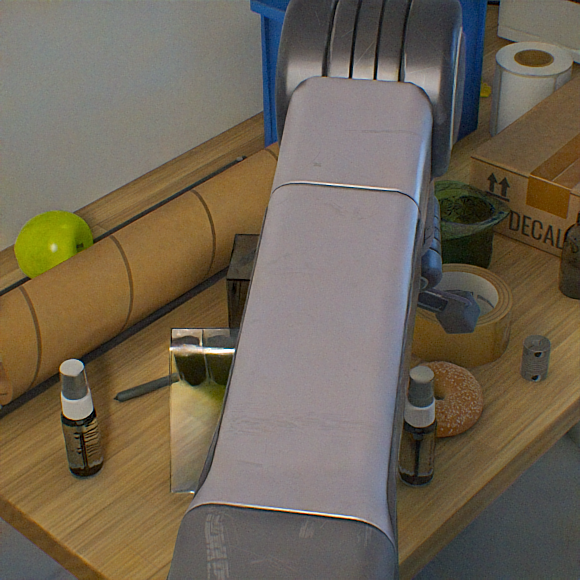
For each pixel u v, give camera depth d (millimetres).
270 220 499
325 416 441
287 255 484
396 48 536
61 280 1166
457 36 542
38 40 1304
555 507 2056
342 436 436
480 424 1134
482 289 1240
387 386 450
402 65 539
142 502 1064
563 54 1507
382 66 536
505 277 1314
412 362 1206
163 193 1461
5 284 1322
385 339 460
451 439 1119
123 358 1219
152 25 1418
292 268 480
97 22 1355
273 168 1325
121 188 1472
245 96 1588
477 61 1496
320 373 452
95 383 1190
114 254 1199
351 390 447
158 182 1481
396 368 457
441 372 1154
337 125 522
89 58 1366
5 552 1581
